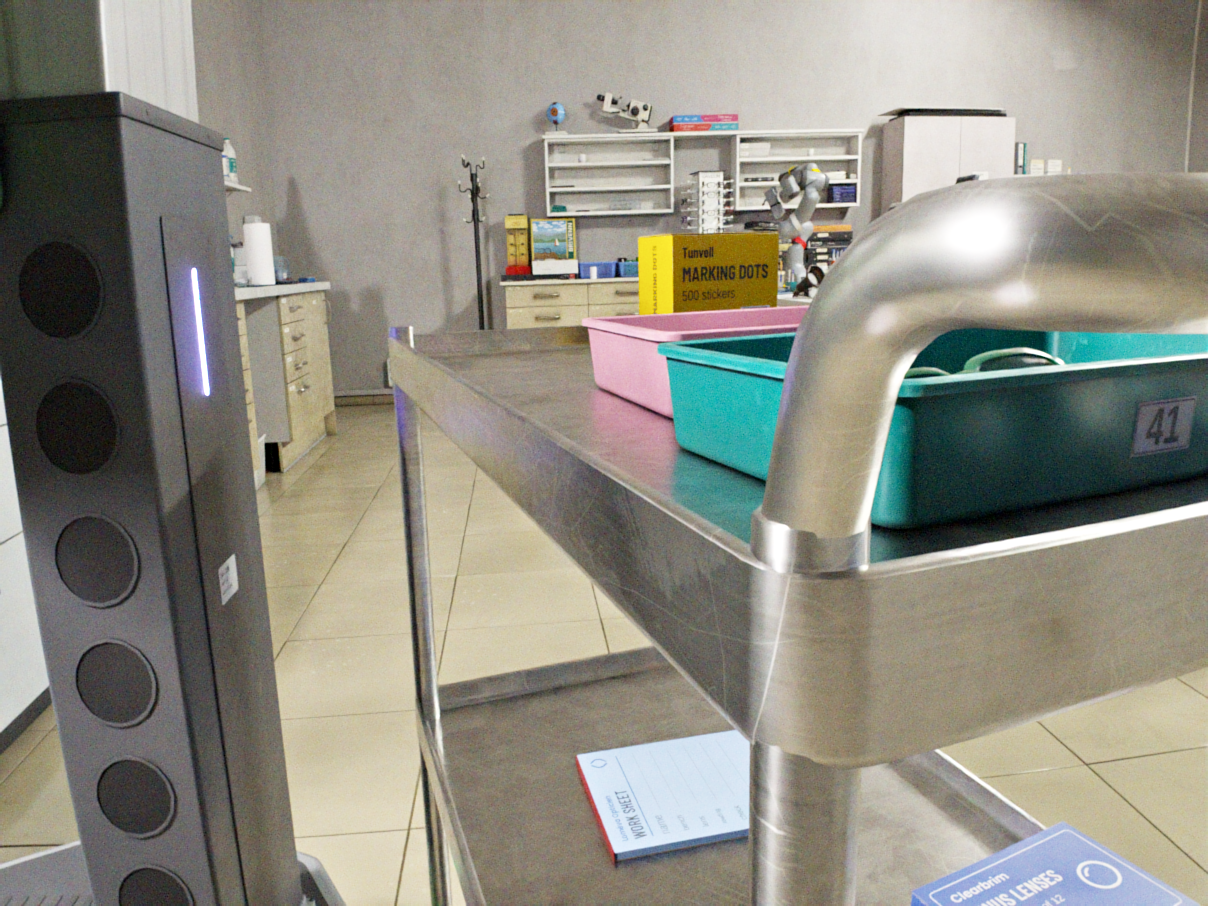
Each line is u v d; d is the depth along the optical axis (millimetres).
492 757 855
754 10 6552
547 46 6468
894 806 758
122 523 674
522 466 370
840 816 187
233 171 5021
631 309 6308
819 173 5744
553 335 921
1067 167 7004
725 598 196
